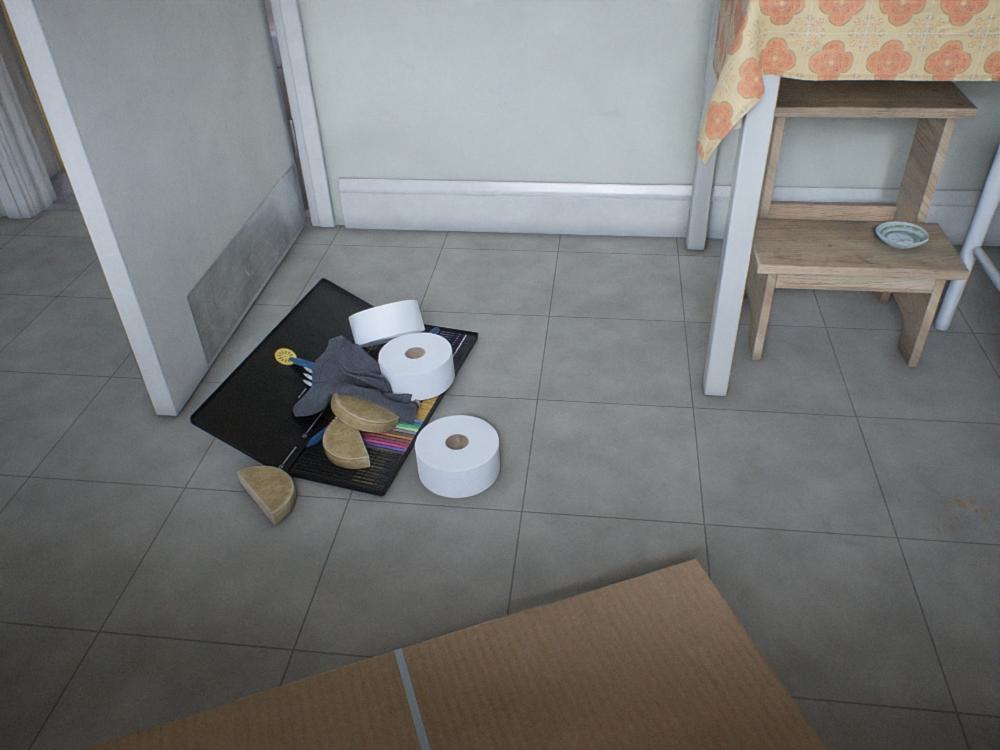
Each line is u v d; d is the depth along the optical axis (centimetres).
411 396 162.5
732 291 148.6
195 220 166.8
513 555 132.9
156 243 152.7
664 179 209.2
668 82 194.6
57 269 214.9
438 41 195.8
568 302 193.0
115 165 138.7
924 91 159.7
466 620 123.3
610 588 114.3
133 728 111.4
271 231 204.8
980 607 121.8
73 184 134.2
